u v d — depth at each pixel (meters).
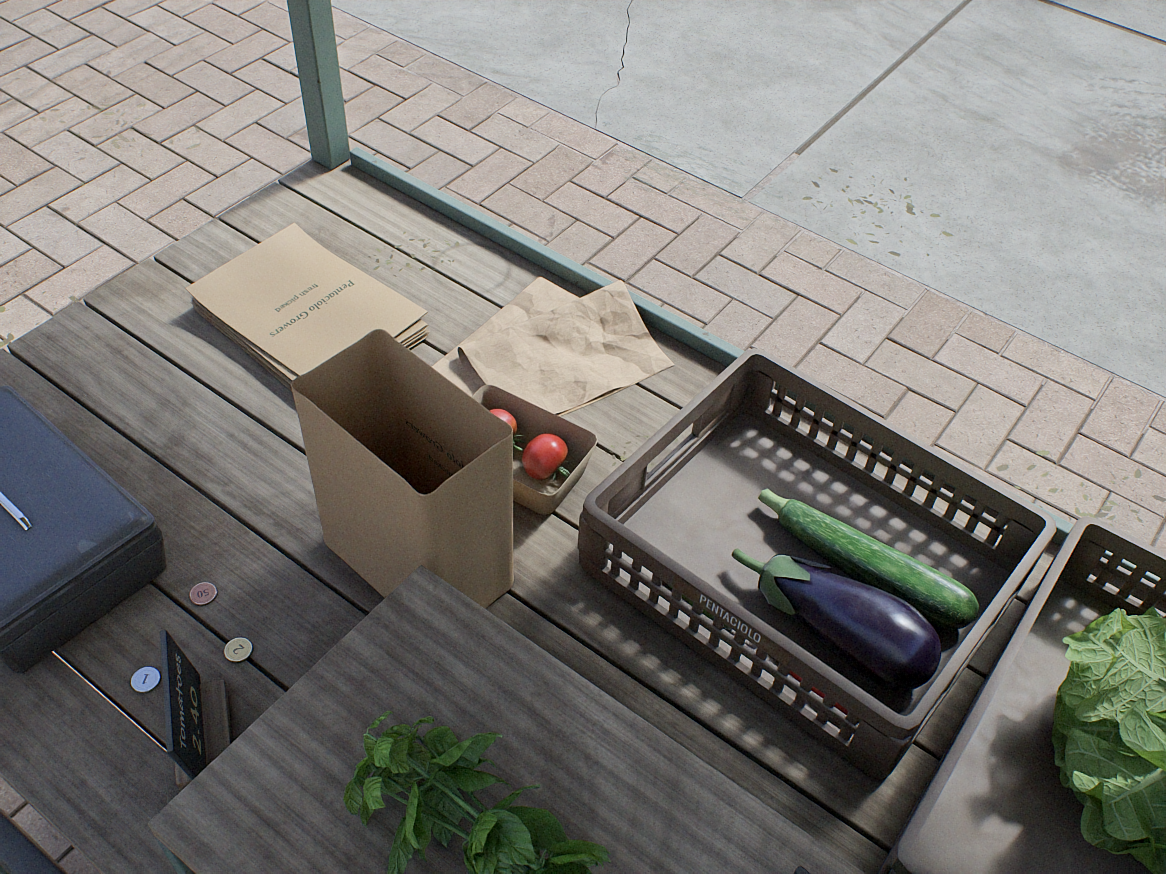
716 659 1.012
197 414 1.200
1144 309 2.603
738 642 0.977
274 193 1.453
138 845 0.899
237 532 1.102
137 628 1.027
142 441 1.172
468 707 0.825
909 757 0.977
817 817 0.938
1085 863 0.912
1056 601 1.079
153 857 0.893
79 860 1.679
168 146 2.850
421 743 0.805
